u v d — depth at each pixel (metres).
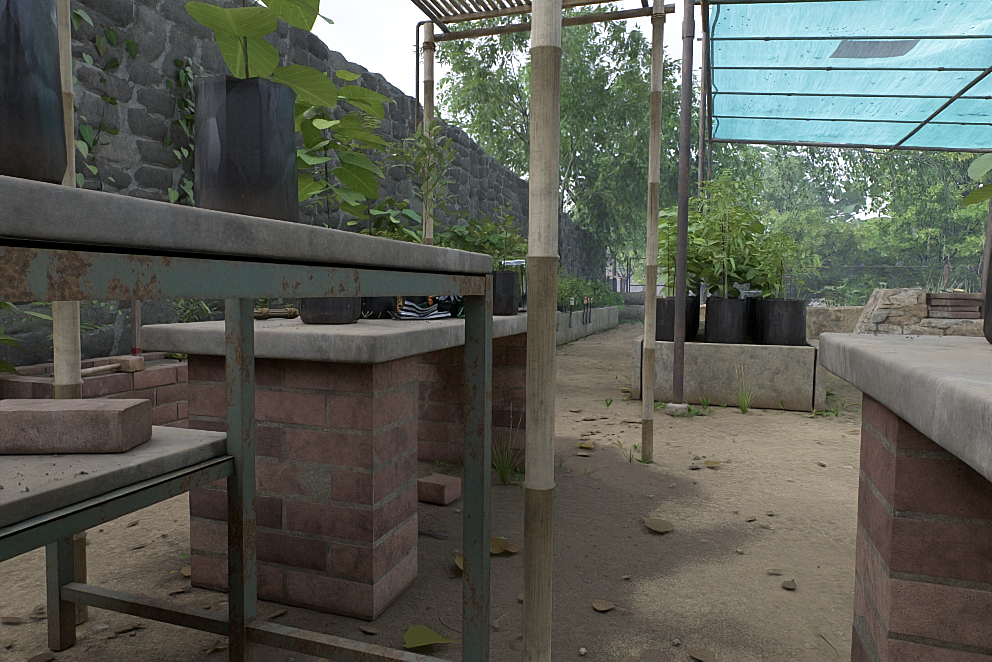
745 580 1.585
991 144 9.657
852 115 9.090
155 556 1.687
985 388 0.474
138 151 3.454
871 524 0.953
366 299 1.772
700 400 3.862
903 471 0.840
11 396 2.447
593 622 1.375
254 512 1.110
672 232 4.664
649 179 2.591
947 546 0.828
